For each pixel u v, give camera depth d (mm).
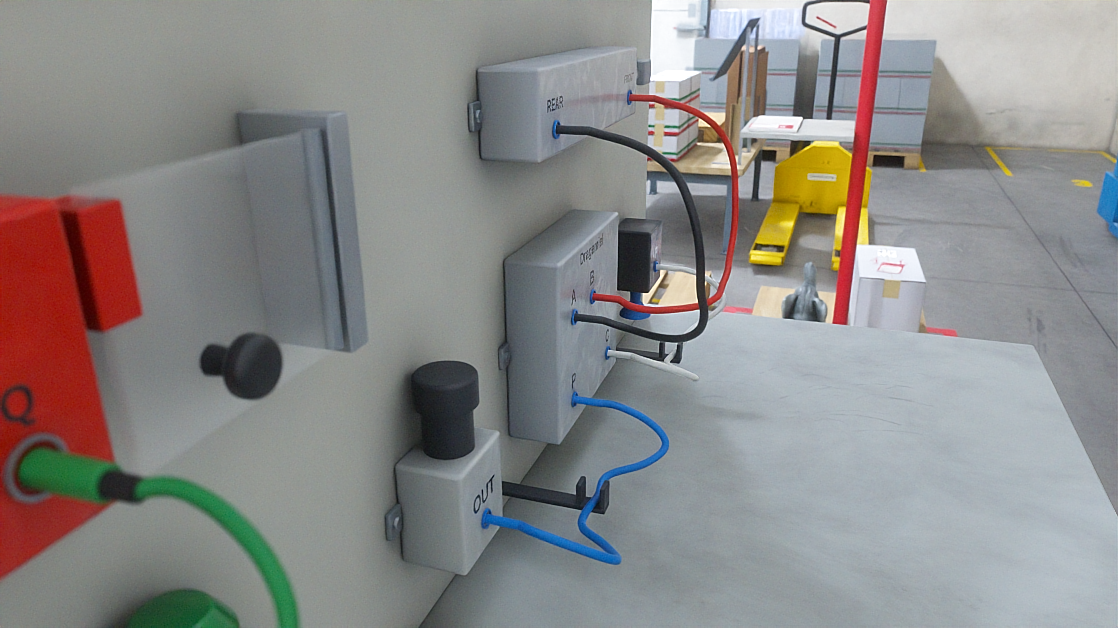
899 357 958
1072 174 6088
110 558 297
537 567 611
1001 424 807
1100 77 6815
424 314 508
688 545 634
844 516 667
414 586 536
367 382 453
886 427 803
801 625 552
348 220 340
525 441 713
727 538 641
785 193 4965
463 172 539
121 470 208
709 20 7667
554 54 656
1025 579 593
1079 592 579
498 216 602
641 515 671
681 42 7738
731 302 3609
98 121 272
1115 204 4452
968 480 714
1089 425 2549
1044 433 789
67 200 230
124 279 236
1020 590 582
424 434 495
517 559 620
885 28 7213
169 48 297
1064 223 4793
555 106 559
